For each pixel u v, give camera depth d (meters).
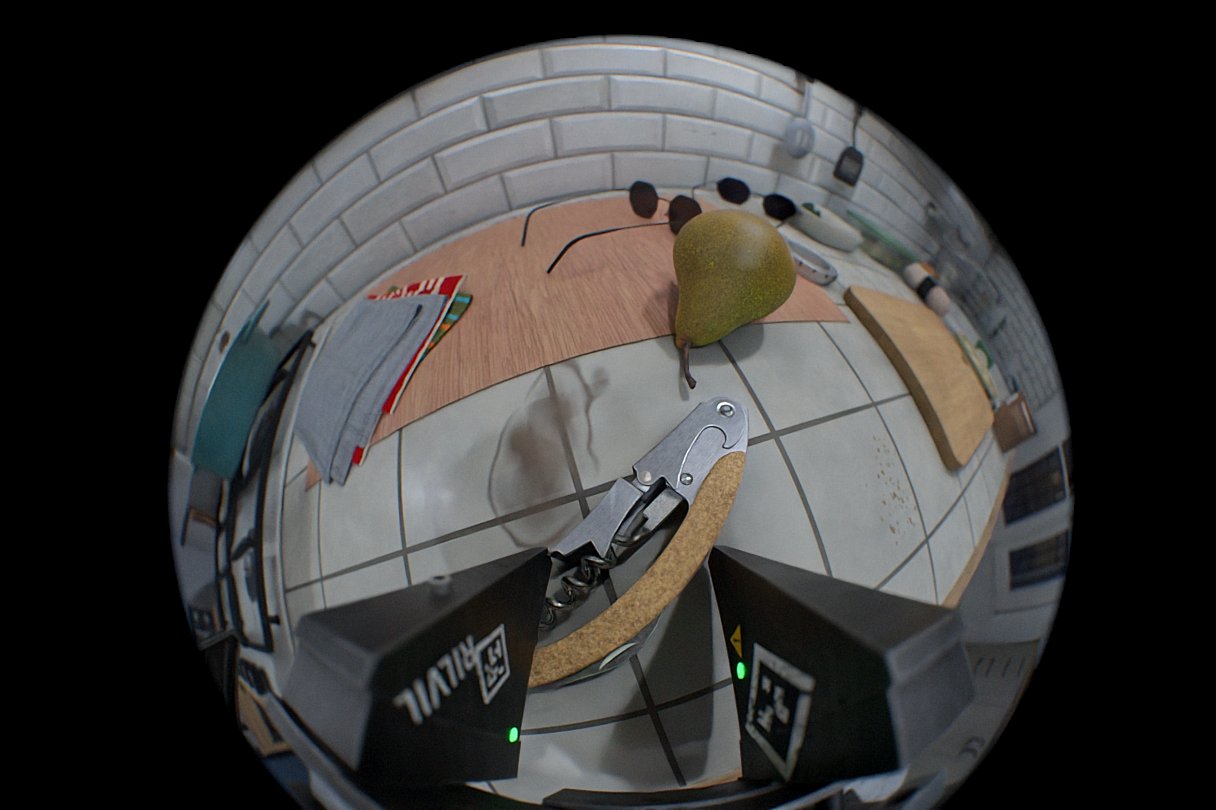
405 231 0.188
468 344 0.162
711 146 0.170
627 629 0.091
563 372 0.152
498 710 0.052
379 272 0.220
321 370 0.151
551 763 0.093
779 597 0.054
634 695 0.105
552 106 0.085
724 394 0.146
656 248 0.191
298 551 0.124
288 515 0.133
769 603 0.058
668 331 0.158
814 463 0.133
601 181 0.228
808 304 0.171
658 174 0.226
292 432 0.157
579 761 0.094
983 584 0.576
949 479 0.127
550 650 0.090
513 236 0.214
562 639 0.093
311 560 0.122
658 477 0.115
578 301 0.169
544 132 0.127
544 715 0.102
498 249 0.206
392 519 0.131
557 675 0.087
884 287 0.206
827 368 0.153
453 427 0.145
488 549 0.126
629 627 0.091
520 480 0.135
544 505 0.130
